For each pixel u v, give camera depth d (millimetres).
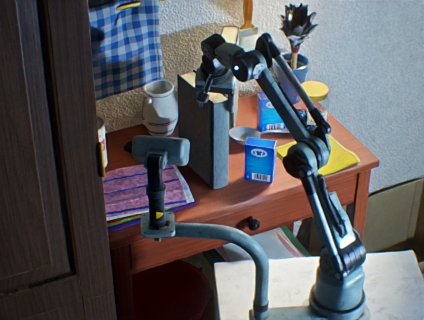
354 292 1661
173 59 2143
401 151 2696
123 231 1853
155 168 1492
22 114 1341
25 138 1366
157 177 1503
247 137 2122
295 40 2034
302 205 2046
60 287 1564
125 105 2153
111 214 1865
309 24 2008
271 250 2372
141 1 1949
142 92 2155
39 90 1337
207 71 1750
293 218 2056
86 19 1300
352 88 2460
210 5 2105
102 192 1491
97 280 1594
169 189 1919
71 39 1307
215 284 1931
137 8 1956
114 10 1929
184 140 1524
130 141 2087
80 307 1612
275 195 1965
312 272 1917
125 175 1958
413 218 2849
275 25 2223
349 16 2314
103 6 1914
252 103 2254
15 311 1547
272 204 2000
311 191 1562
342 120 2510
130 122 2188
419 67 2535
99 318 1649
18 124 1347
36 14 1267
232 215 1962
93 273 1581
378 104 2540
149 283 2418
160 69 2059
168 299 2415
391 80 2512
